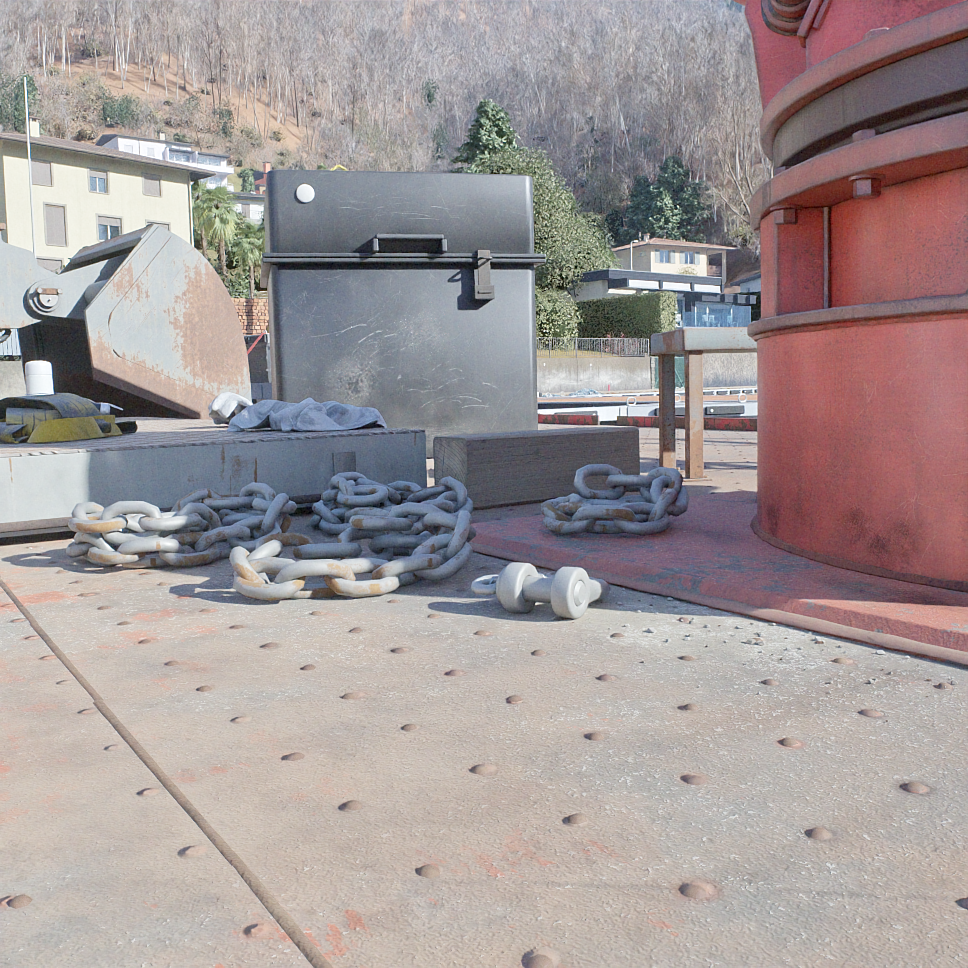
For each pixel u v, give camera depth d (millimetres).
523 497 1619
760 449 1138
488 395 2741
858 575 887
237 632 815
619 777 494
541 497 1642
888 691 614
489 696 630
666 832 431
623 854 412
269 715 603
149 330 3690
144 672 702
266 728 580
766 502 1104
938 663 669
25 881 399
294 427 1723
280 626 832
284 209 2558
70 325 3996
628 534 1166
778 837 422
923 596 792
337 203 2589
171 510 1307
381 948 346
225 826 448
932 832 421
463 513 1042
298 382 2610
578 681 656
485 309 2716
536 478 1633
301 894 385
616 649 732
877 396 874
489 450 1571
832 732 547
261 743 555
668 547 1067
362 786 491
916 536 846
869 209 950
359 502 1328
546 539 1146
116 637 806
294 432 1699
